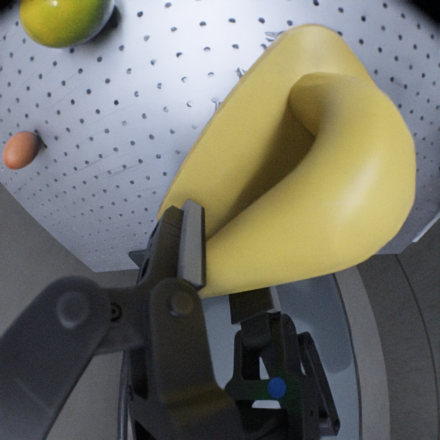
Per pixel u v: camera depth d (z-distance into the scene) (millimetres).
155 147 154
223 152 54
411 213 185
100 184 188
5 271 211
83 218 239
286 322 56
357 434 356
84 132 121
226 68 84
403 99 54
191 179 70
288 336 53
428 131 63
